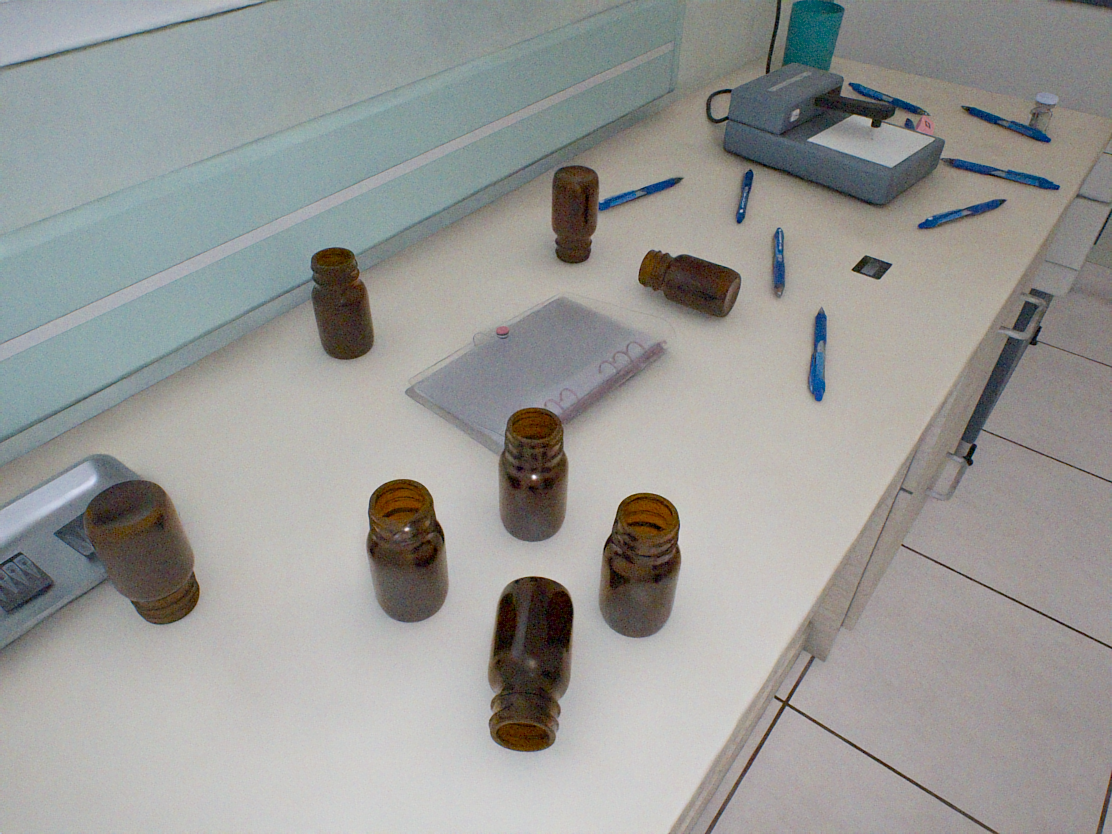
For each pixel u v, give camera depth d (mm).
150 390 688
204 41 619
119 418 661
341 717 470
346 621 519
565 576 550
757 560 563
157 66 599
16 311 558
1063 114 1208
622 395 695
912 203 979
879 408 689
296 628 515
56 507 582
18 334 565
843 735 1292
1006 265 872
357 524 581
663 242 895
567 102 963
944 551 1580
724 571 555
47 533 567
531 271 844
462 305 794
